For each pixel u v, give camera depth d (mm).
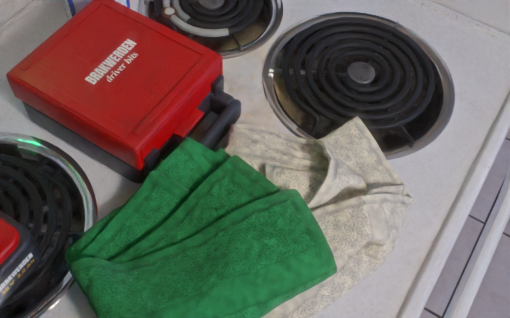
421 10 815
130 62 633
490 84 748
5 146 663
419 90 716
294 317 542
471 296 655
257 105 708
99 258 540
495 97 737
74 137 634
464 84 746
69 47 641
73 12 724
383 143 724
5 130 668
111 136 582
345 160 662
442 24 803
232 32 755
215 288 523
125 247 575
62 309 561
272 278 533
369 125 683
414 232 627
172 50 647
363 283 592
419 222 634
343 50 806
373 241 575
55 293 567
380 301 583
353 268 572
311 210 584
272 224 551
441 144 692
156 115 595
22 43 741
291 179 591
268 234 548
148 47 646
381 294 587
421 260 610
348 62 797
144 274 540
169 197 598
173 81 623
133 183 640
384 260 586
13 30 752
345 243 559
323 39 811
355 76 725
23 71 619
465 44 784
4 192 660
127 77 622
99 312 512
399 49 805
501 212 715
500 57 775
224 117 653
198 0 783
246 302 524
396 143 724
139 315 507
